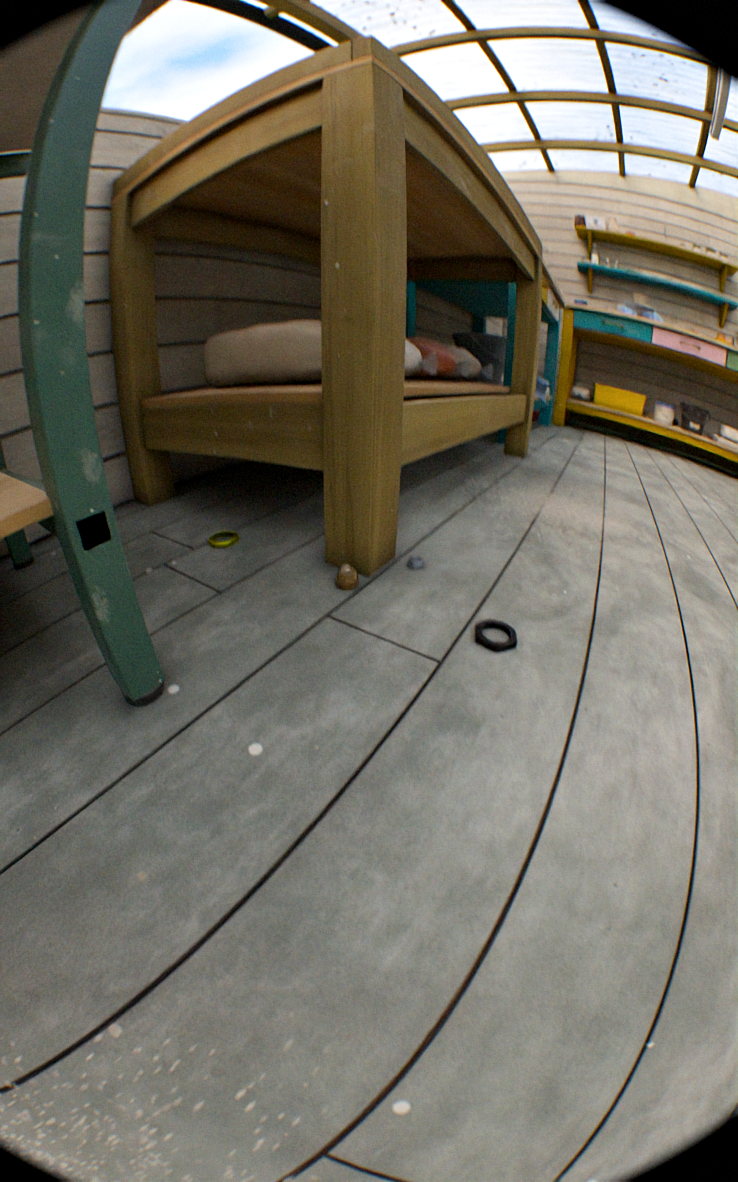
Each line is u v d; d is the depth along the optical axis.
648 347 1.750
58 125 0.067
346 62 0.153
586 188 1.515
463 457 1.182
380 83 0.175
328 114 0.221
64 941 0.147
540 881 0.201
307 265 0.966
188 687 0.362
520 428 1.199
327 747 0.309
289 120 0.250
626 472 1.245
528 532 0.683
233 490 0.877
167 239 0.590
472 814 0.253
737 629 0.419
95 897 0.182
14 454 0.565
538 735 0.310
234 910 0.197
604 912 0.170
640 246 1.567
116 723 0.317
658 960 0.125
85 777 0.264
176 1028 0.117
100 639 0.297
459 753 0.300
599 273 1.902
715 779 0.234
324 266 0.353
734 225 0.913
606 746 0.291
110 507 0.255
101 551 0.260
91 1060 0.078
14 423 0.541
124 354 0.630
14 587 0.523
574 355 2.359
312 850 0.233
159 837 0.231
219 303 0.808
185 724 0.324
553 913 0.179
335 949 0.174
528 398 1.132
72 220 0.131
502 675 0.376
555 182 1.619
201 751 0.300
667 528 0.758
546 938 0.166
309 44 0.455
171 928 0.175
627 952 0.140
